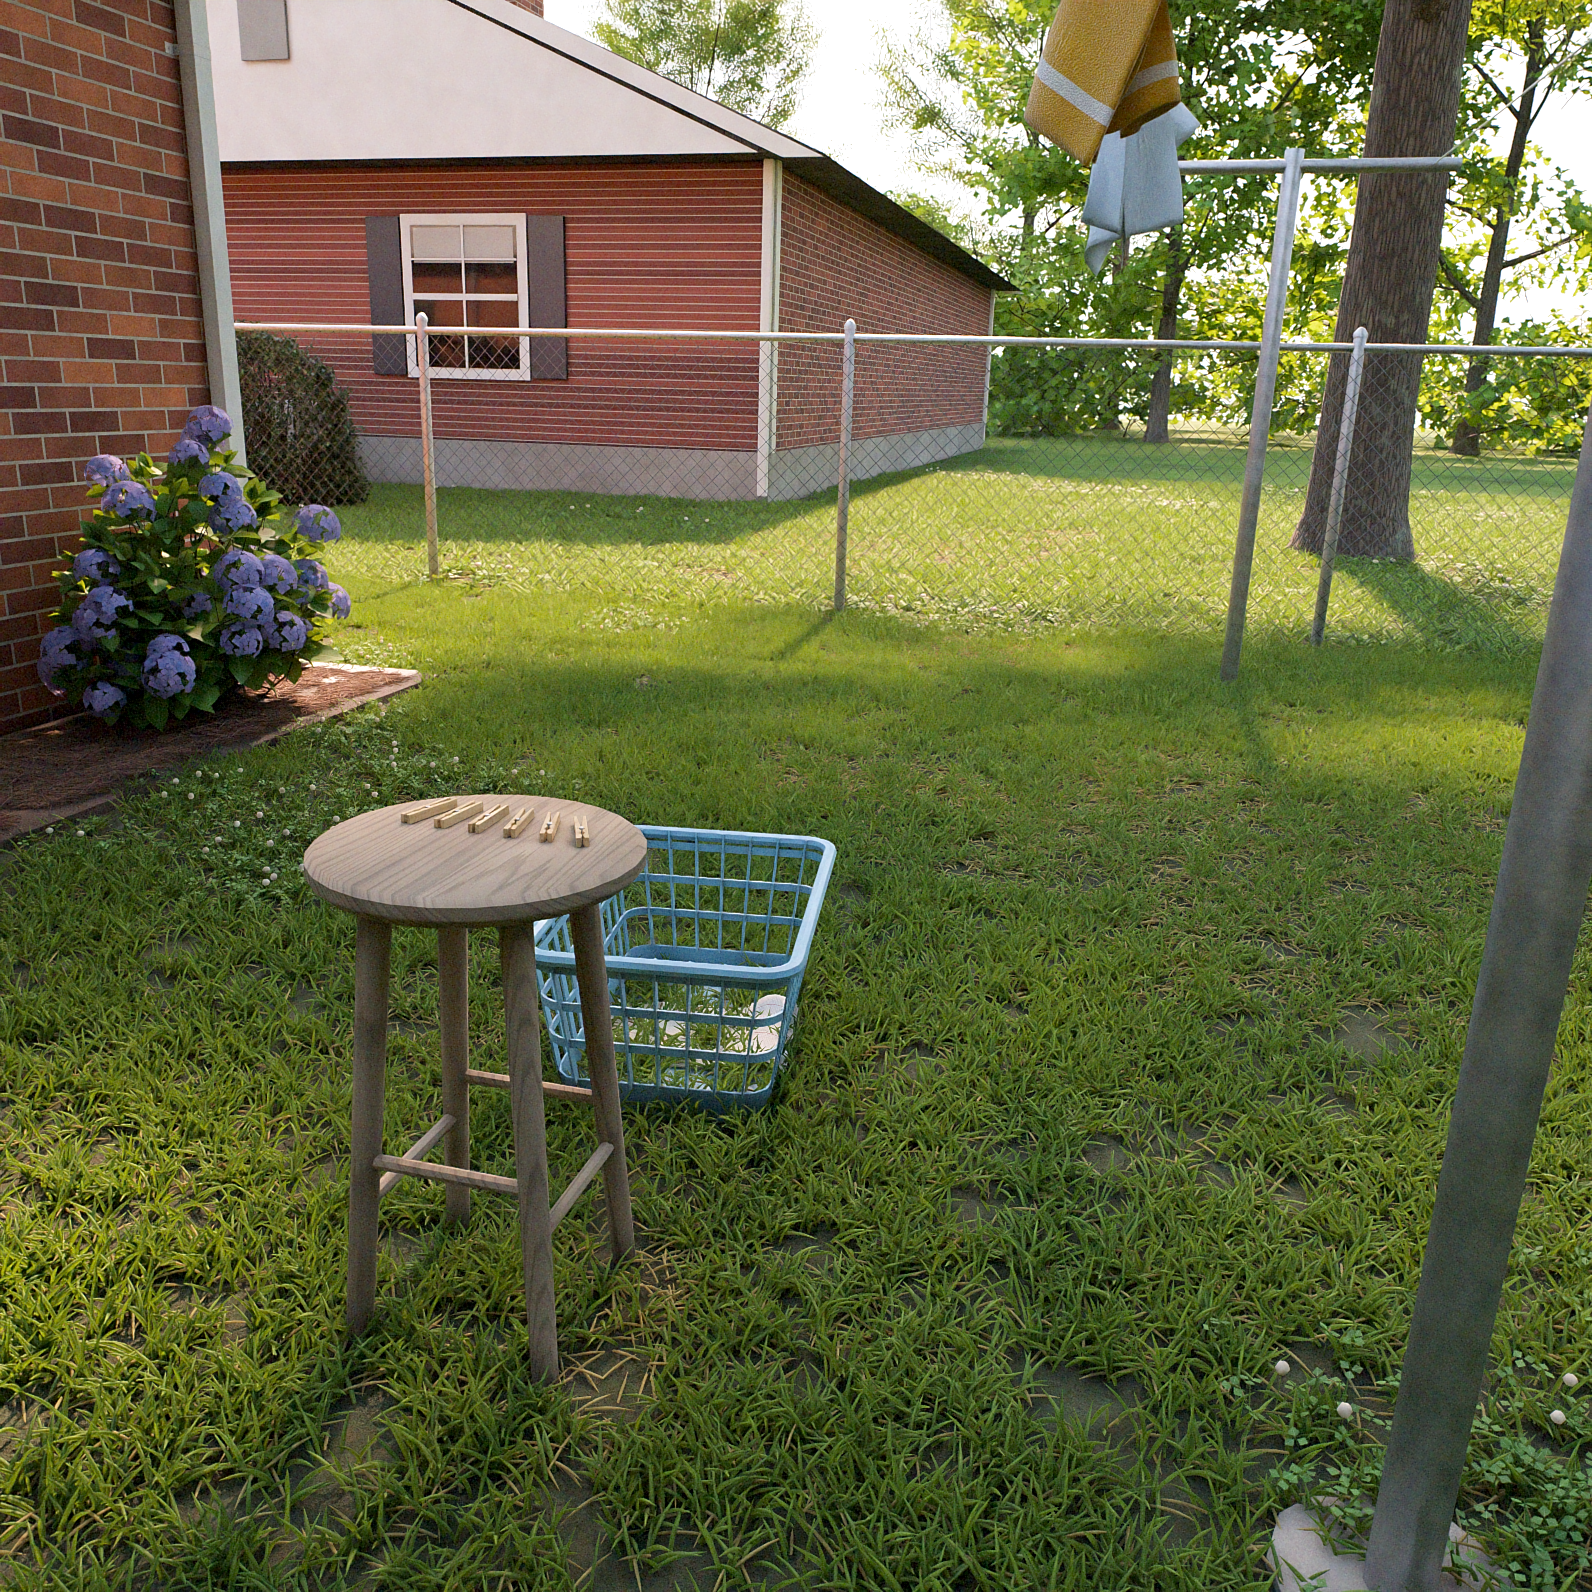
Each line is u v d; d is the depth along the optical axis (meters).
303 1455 1.303
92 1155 1.730
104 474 3.617
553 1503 1.256
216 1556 1.165
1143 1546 1.184
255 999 2.174
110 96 3.847
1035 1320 1.521
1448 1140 1.058
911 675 4.819
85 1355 1.370
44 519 3.775
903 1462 1.284
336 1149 1.805
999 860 2.946
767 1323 1.449
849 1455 1.280
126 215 3.950
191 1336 1.429
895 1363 1.448
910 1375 1.424
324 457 9.901
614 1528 1.205
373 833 1.386
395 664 4.723
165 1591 1.127
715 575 7.153
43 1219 1.652
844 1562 1.166
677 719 4.101
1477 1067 1.020
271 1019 2.061
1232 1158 1.835
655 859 2.948
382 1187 1.443
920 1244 1.589
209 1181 1.717
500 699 4.272
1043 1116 1.901
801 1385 1.413
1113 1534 1.209
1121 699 4.485
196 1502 1.202
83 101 3.756
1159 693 4.566
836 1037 2.102
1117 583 7.050
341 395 10.084
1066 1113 1.960
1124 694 4.528
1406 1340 1.473
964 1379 1.406
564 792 3.288
